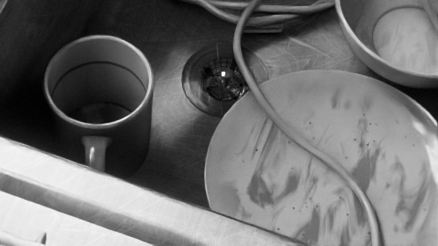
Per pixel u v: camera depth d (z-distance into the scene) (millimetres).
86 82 862
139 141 826
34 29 800
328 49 939
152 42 932
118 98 882
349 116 898
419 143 885
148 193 670
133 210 663
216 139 867
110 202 665
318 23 952
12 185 671
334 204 860
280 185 865
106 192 668
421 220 853
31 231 660
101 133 786
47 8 813
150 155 879
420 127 888
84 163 829
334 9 961
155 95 907
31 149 680
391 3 951
